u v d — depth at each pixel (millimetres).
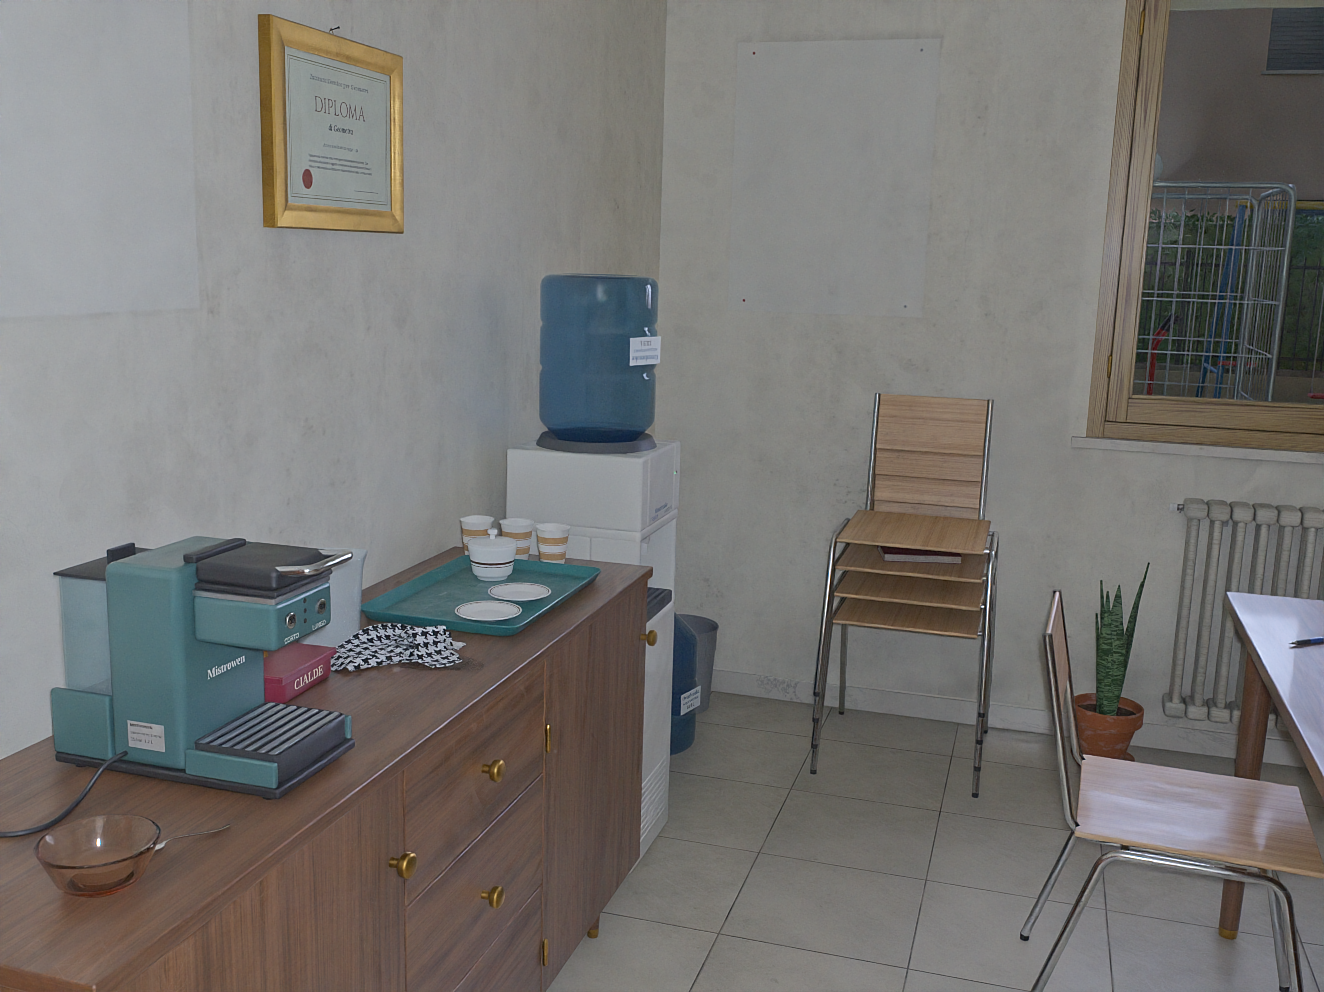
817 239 3891
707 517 4150
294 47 2016
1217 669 3710
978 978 2581
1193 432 3671
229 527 1992
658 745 3061
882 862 3067
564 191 3223
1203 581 3687
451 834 1778
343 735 1575
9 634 1577
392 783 1595
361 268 2308
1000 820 3317
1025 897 2917
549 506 2828
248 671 1576
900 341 3870
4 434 1543
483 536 2482
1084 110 3608
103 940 1155
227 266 1933
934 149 3746
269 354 2056
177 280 1825
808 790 3470
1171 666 3798
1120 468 3745
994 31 3642
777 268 3943
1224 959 2678
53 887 1246
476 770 1843
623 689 2499
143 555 1491
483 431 2872
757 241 3947
